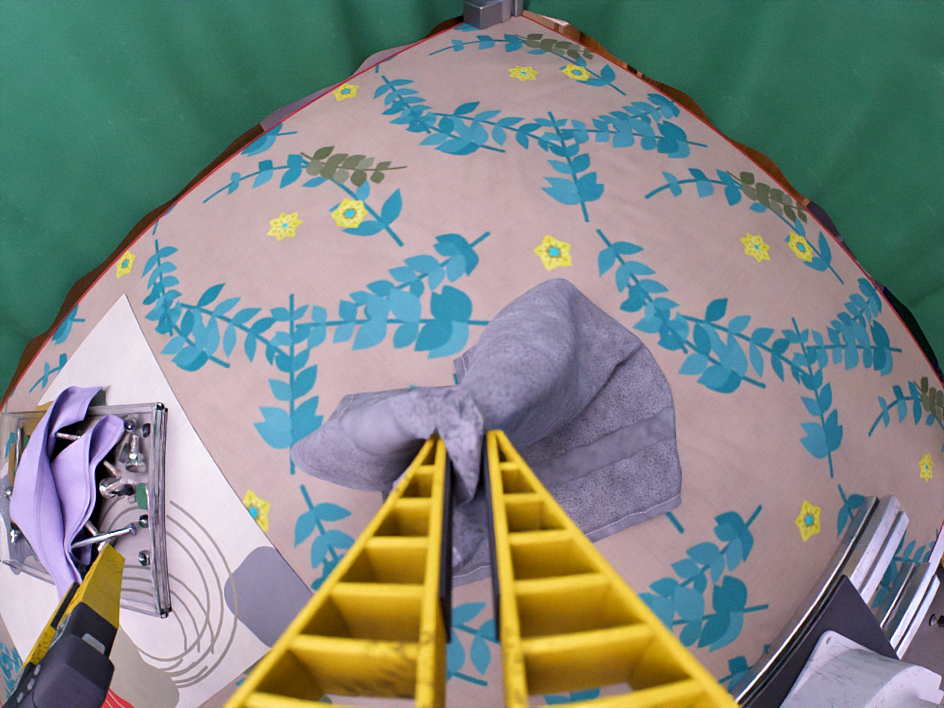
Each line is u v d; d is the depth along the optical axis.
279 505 0.288
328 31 0.358
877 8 0.146
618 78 0.415
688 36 0.339
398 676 0.055
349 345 0.324
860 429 0.283
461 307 0.330
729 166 0.371
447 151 0.381
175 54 0.273
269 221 0.365
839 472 0.274
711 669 0.236
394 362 0.318
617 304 0.326
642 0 0.335
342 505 0.288
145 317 0.342
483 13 0.427
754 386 0.301
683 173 0.368
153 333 0.336
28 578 0.257
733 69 0.320
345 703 0.241
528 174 0.369
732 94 0.341
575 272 0.336
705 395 0.301
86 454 0.270
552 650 0.051
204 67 0.309
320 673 0.055
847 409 0.290
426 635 0.054
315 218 0.363
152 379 0.320
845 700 0.134
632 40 0.391
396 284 0.338
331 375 0.317
